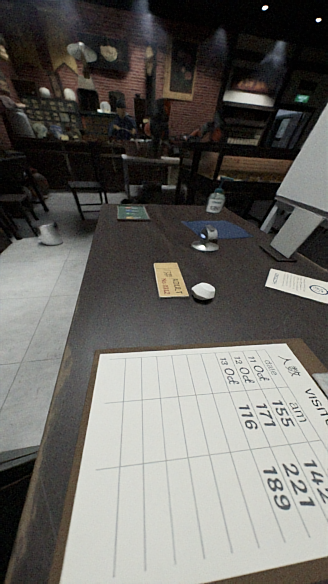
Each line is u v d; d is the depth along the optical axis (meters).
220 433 0.180
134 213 0.721
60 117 3.760
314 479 0.159
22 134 3.080
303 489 0.154
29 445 0.675
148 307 0.318
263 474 0.159
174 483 0.152
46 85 3.654
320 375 0.227
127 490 0.147
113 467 0.157
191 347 0.256
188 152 4.936
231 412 0.195
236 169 1.768
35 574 0.119
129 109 4.105
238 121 4.524
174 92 3.977
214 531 0.134
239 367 0.237
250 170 1.794
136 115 4.007
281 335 0.288
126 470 0.156
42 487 0.148
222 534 0.133
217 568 0.122
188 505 0.143
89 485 0.148
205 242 0.490
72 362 0.232
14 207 2.414
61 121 3.811
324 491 0.154
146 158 2.576
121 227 0.607
